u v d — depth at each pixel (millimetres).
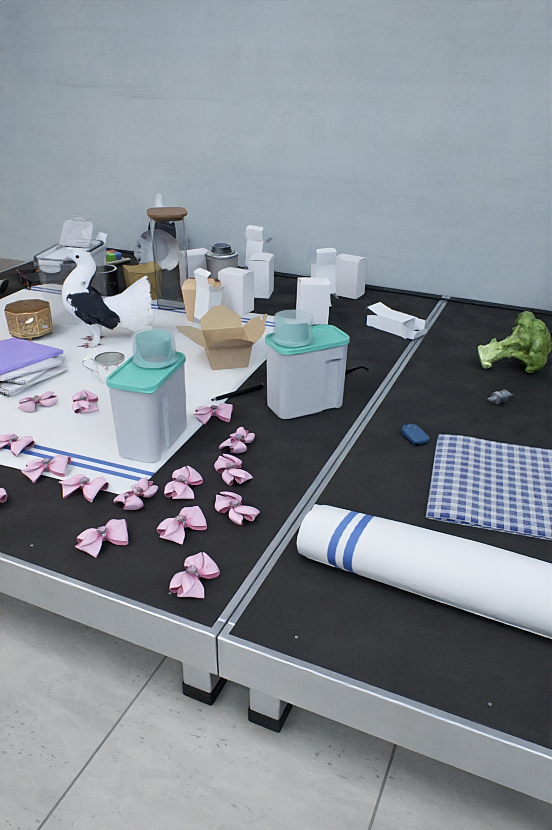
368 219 2204
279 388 1405
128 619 972
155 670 1100
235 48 2131
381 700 830
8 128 2620
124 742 985
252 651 890
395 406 1500
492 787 933
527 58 1827
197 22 2143
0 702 1042
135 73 2305
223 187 2363
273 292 2187
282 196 2289
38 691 1061
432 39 1898
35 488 1204
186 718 1022
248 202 2350
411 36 1916
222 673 938
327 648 892
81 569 1020
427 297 2157
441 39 1889
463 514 1138
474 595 913
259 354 1740
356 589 990
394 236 2195
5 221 2839
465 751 810
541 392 1572
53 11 2325
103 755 967
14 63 2480
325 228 2278
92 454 1304
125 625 982
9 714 1024
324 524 1005
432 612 952
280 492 1203
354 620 936
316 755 971
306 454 1317
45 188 2678
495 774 806
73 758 962
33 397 1457
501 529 1113
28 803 904
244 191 2337
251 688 927
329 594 980
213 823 884
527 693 834
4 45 2463
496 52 1850
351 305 2086
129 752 971
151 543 1075
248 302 1996
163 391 1242
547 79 1830
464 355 1756
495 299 2154
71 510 1148
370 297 2156
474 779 943
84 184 2594
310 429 1404
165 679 1084
